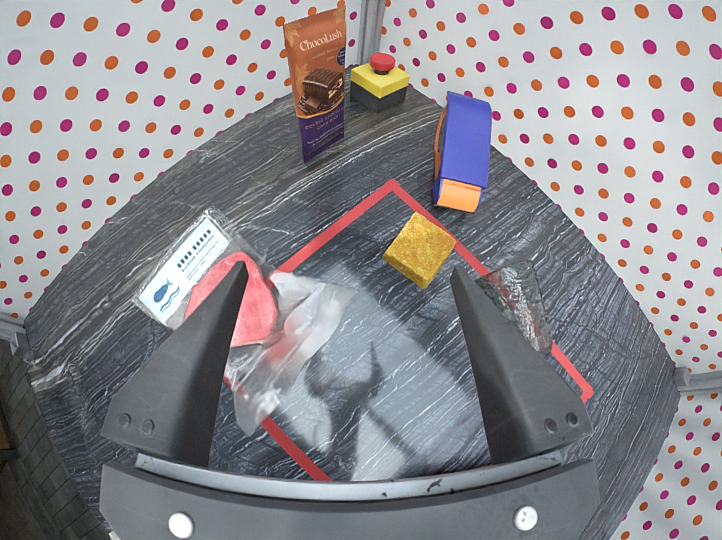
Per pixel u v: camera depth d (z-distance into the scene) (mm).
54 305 265
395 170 376
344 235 337
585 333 321
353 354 293
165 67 233
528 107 318
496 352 83
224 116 363
